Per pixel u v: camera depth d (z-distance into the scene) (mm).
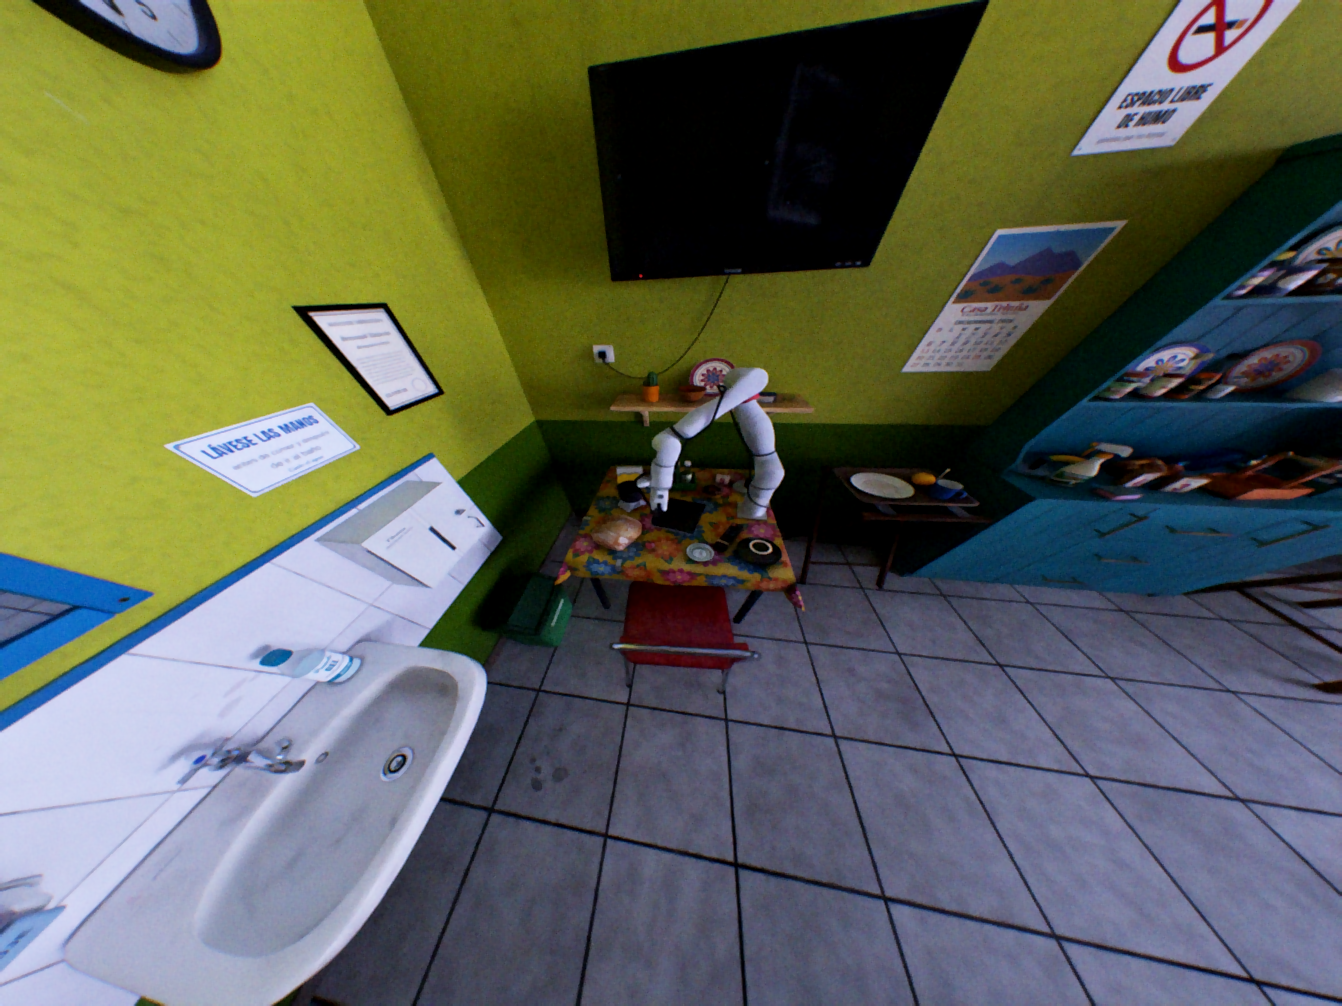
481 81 722
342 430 686
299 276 590
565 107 737
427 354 890
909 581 1637
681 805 960
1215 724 1072
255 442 547
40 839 382
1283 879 797
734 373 777
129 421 423
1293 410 1046
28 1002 383
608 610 1566
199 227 468
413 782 607
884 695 1191
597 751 1082
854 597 1568
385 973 739
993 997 683
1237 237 708
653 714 1170
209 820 492
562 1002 699
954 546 1361
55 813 390
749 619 1489
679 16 623
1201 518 1036
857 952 736
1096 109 646
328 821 564
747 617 1499
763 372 748
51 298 365
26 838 373
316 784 577
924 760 1025
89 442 396
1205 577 1291
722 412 798
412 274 822
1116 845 856
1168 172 697
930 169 739
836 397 1243
